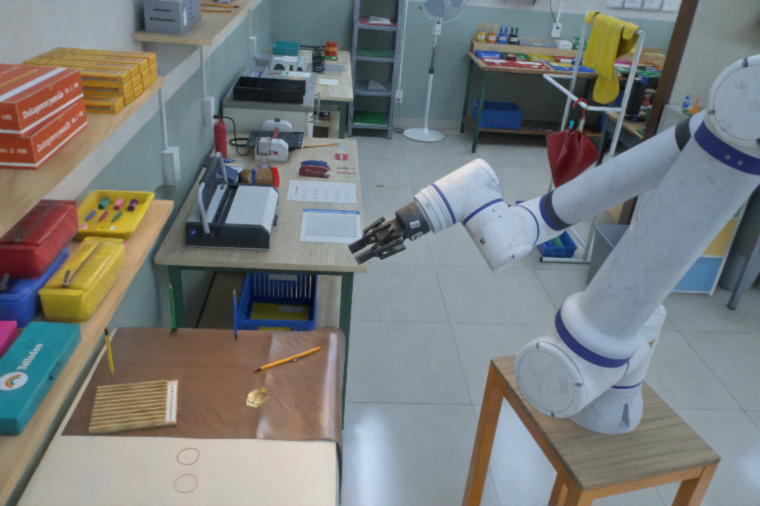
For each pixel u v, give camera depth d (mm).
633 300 1063
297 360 1571
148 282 2015
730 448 2507
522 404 1459
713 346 3147
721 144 887
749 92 830
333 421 1387
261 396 1442
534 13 5723
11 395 824
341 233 2251
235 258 2032
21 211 743
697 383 2867
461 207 1314
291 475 1250
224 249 2080
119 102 1088
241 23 3803
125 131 1726
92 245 1146
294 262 2039
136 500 1169
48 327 959
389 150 5474
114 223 1342
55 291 1005
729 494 2294
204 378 1485
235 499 1188
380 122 5731
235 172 2549
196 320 2812
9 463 763
